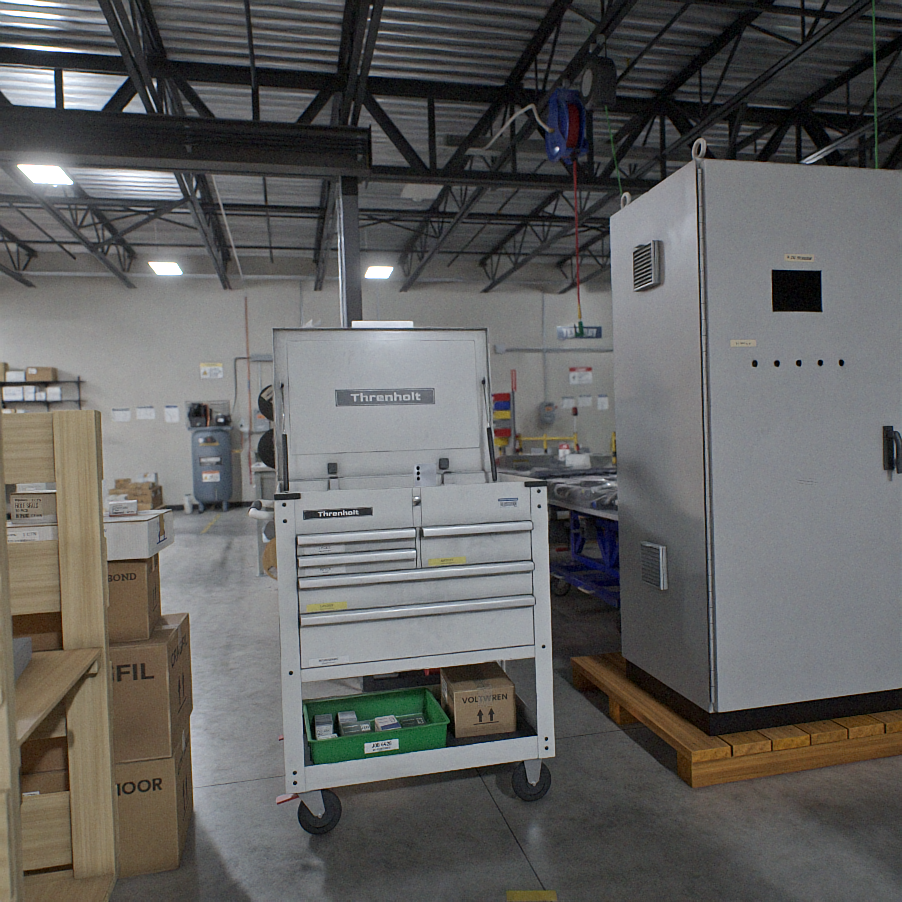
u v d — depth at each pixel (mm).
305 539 1921
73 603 1643
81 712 1650
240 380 11939
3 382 10940
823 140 6974
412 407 2588
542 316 13114
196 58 5712
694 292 2254
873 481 2349
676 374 2377
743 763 2236
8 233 10160
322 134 5718
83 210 9037
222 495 11224
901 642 2383
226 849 1953
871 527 2350
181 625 2047
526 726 2302
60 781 1800
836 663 2327
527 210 10008
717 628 2227
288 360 2500
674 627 2450
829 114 6934
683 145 6369
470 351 2648
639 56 5501
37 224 9865
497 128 7223
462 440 2623
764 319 2249
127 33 4348
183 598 5118
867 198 2327
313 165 5628
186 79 5715
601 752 2463
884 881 1725
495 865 1841
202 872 1852
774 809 2063
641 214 2567
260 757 2512
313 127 5661
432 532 1999
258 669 3477
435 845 1939
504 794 2200
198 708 2994
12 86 6095
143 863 1850
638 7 5239
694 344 2265
